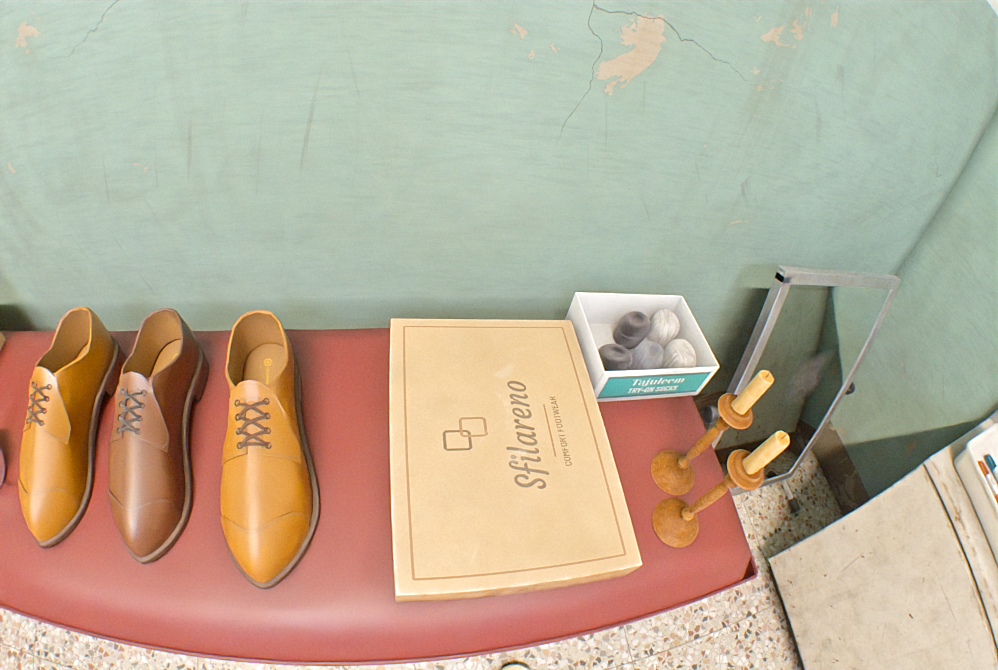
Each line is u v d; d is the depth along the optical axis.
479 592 0.341
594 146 0.499
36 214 0.396
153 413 0.356
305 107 0.409
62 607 0.262
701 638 0.701
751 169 0.549
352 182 0.485
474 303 0.660
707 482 0.482
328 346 0.542
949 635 0.319
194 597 0.310
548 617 0.370
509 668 0.631
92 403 0.387
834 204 0.618
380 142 0.456
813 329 0.652
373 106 0.424
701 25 0.395
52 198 0.391
